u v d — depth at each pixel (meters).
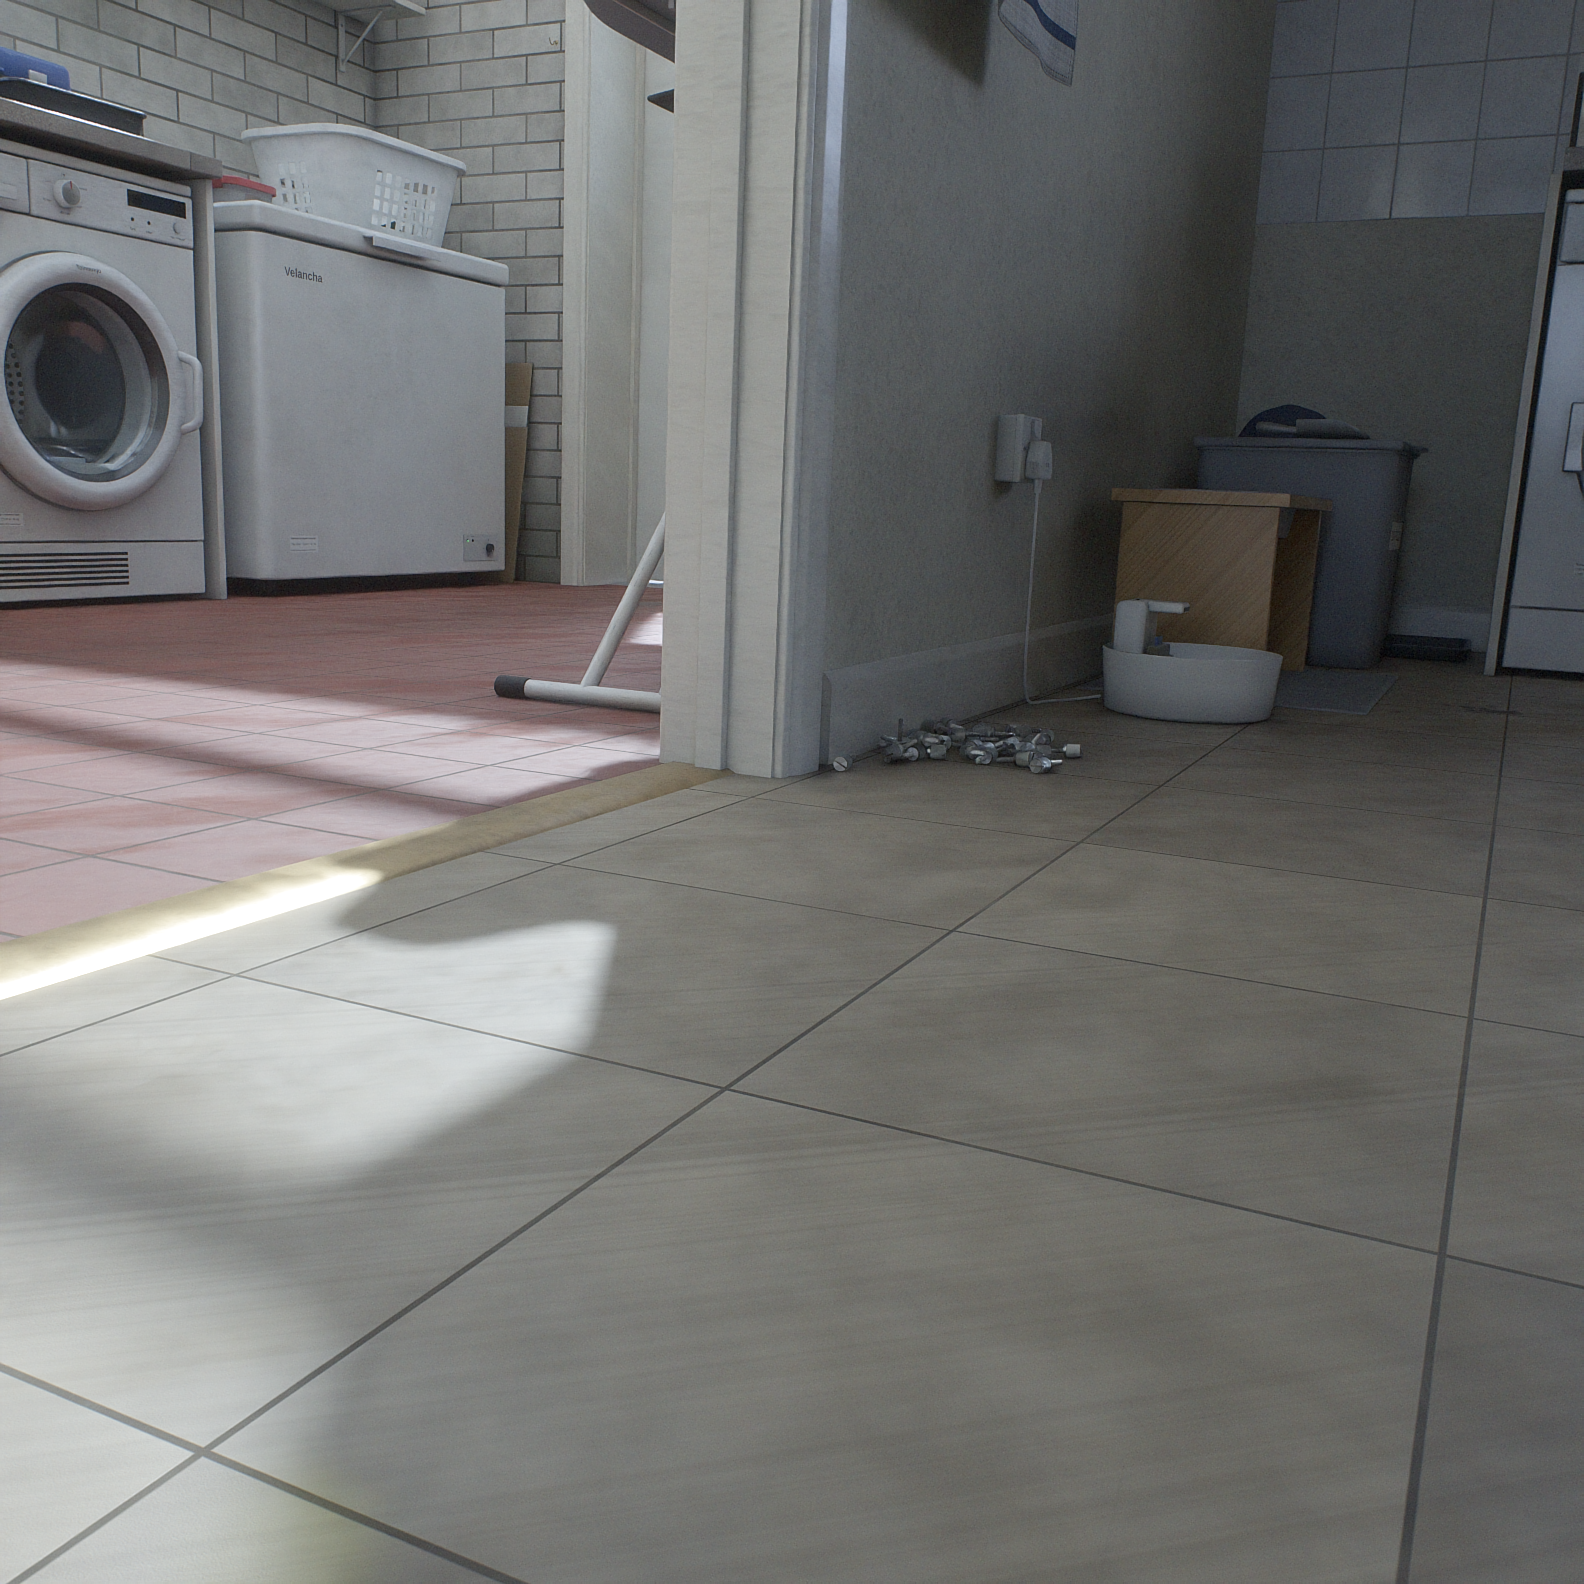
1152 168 2.469
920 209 1.613
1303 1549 0.394
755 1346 0.478
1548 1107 0.703
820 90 1.343
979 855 1.164
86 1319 0.478
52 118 2.739
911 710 1.733
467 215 4.234
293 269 3.305
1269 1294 0.523
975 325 1.809
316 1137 0.617
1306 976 0.890
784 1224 0.559
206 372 3.182
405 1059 0.704
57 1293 0.492
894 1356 0.476
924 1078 0.707
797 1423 0.439
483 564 4.035
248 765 1.406
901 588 1.699
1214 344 3.092
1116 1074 0.722
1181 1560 0.388
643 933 0.922
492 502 4.037
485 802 1.285
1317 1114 0.684
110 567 3.019
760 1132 0.640
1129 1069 0.730
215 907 0.925
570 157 4.039
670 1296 0.506
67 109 2.841
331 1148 0.607
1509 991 0.877
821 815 1.288
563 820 1.215
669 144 4.203
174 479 3.132
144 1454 0.413
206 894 0.953
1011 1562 0.385
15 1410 0.430
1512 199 3.111
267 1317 0.483
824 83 1.343
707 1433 0.433
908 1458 0.425
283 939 0.880
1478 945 0.971
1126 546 2.270
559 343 4.171
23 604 2.962
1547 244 2.599
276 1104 0.648
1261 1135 0.658
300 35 4.030
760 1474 0.416
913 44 1.543
